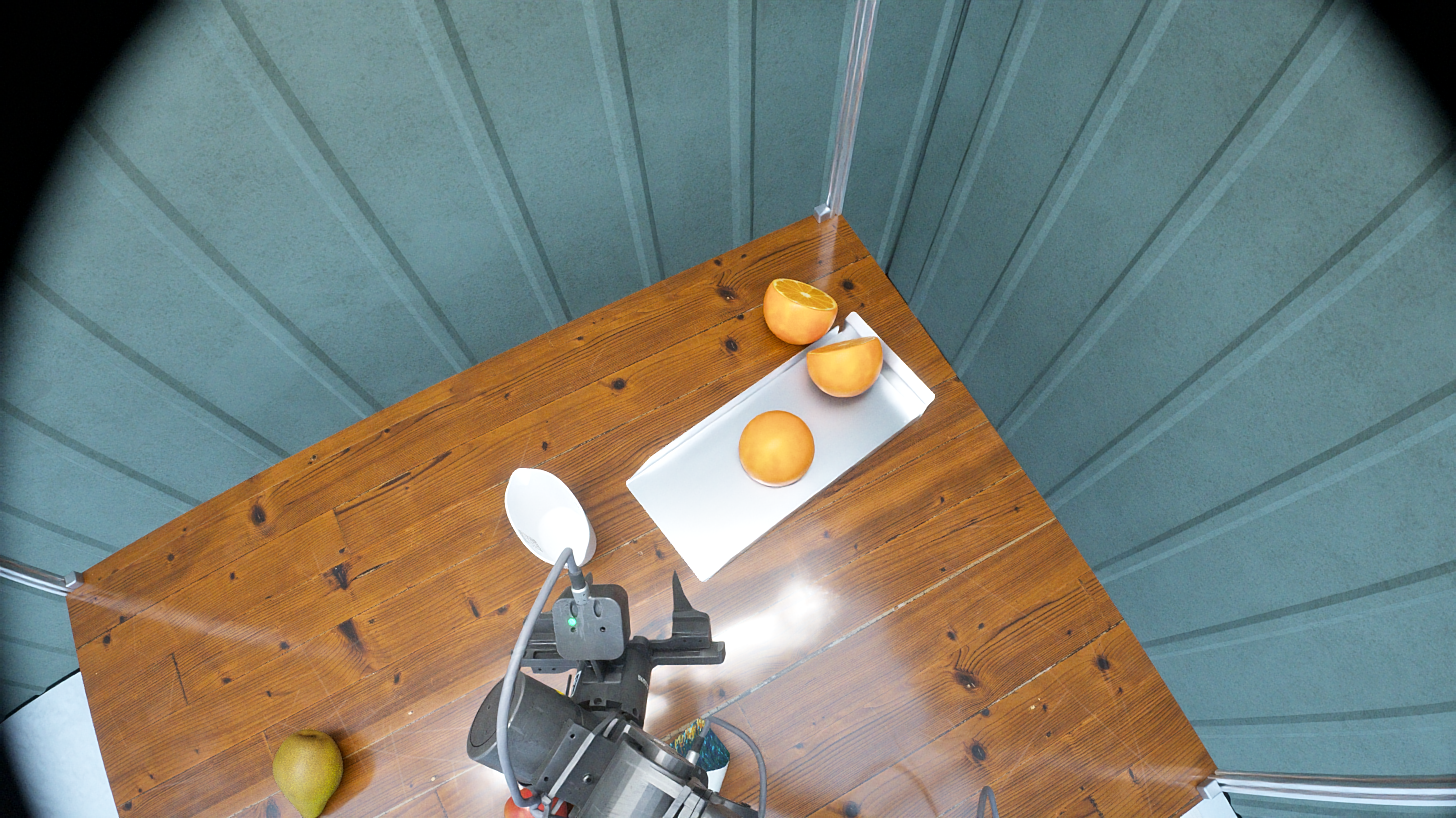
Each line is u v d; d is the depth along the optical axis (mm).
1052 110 1183
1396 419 857
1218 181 948
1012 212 1423
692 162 1285
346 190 959
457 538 866
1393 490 911
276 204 923
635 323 964
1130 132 1057
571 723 426
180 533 858
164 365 1045
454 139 991
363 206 1004
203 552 851
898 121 1460
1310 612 1148
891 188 1678
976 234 1573
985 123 1347
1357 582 1037
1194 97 921
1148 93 988
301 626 826
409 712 800
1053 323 1477
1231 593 1336
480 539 866
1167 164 1024
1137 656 839
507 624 835
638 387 934
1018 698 821
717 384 938
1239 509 1211
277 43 732
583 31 939
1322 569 1096
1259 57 798
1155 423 1319
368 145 925
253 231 939
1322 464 1003
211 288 978
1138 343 1274
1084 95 1101
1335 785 592
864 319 974
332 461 893
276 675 807
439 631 830
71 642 1530
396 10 779
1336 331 893
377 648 821
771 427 846
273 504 873
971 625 847
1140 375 1309
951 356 1940
